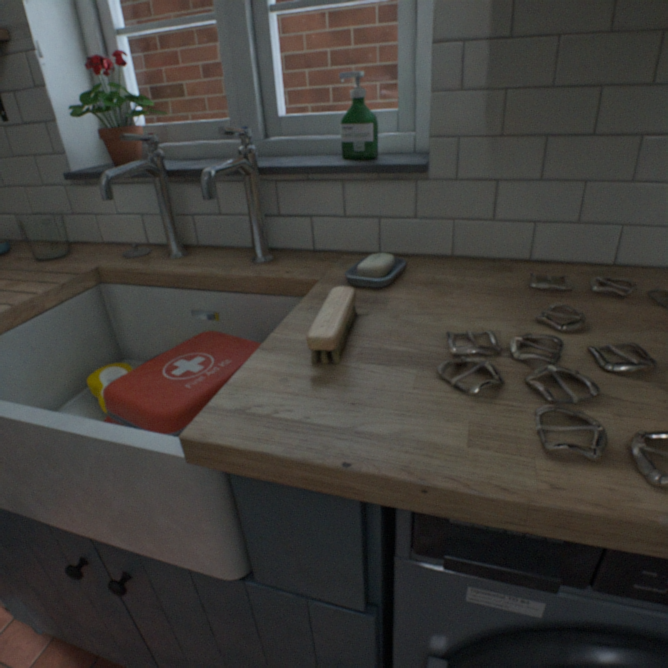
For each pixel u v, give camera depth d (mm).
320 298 762
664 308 658
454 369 546
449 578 536
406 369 552
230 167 784
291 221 984
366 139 882
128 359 1104
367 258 833
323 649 641
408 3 875
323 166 880
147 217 1094
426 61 894
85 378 996
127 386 710
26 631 1151
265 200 978
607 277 749
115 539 651
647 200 758
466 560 470
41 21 977
